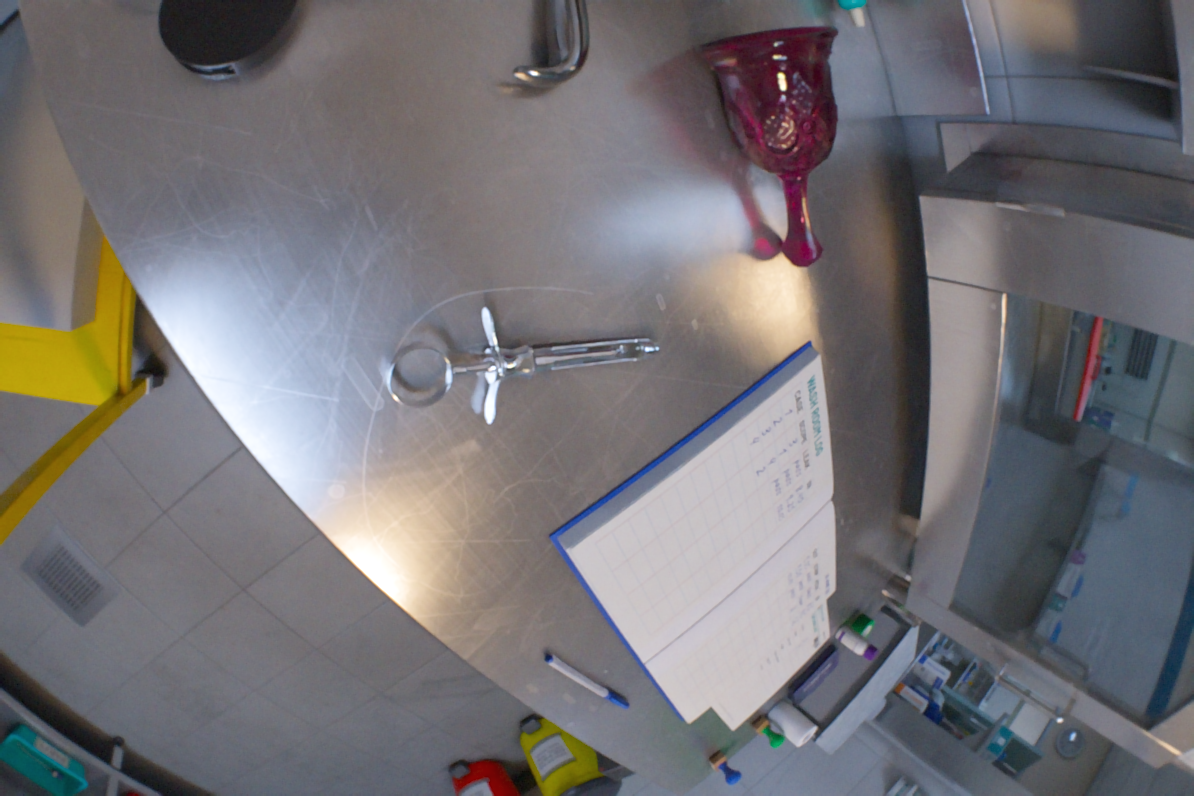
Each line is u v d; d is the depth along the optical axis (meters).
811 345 0.377
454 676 1.422
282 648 1.086
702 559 0.373
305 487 0.218
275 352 0.193
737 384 0.347
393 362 0.210
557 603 0.328
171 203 0.146
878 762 1.292
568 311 0.263
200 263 0.162
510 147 0.218
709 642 0.428
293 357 0.198
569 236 0.249
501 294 0.241
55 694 0.670
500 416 0.263
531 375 0.246
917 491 0.639
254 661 1.047
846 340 0.406
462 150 0.207
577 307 0.265
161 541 0.844
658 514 0.329
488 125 0.208
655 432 0.322
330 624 1.147
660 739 0.489
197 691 0.962
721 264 0.306
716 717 0.542
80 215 0.403
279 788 1.189
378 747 1.358
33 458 0.607
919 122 0.354
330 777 1.291
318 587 1.102
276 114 0.158
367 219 0.197
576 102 0.225
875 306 0.418
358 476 0.231
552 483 0.293
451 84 0.192
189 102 0.134
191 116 0.137
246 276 0.176
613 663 0.385
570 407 0.283
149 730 0.880
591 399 0.288
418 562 0.264
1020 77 0.239
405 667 1.315
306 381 0.205
